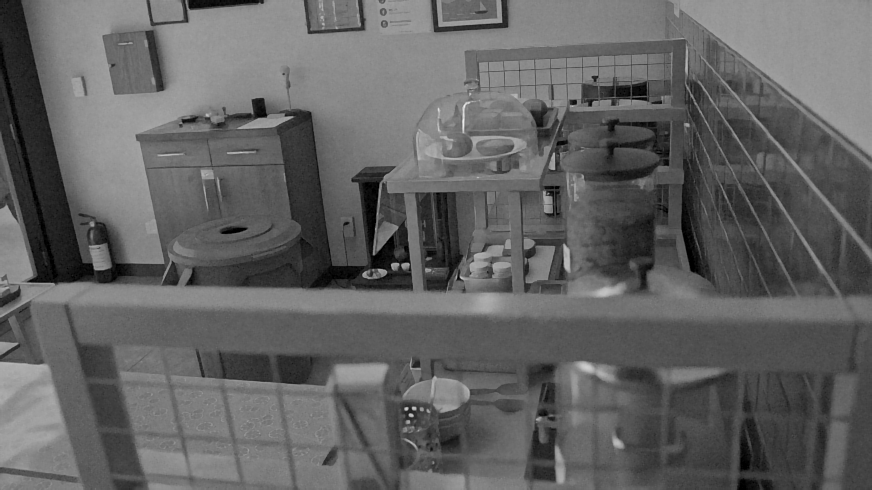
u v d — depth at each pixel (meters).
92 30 4.559
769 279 1.153
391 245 4.576
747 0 1.337
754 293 1.279
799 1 0.945
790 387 0.999
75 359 0.647
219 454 1.628
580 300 0.552
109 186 4.913
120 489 0.695
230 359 3.303
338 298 0.591
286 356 3.388
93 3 4.497
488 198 4.356
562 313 0.534
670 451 0.681
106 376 0.677
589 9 3.883
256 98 4.418
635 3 3.823
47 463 1.640
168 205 4.316
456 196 4.395
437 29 4.070
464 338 0.553
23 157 4.639
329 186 4.556
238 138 4.072
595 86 3.574
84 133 4.820
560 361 0.542
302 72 4.350
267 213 4.188
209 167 4.172
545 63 4.026
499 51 2.401
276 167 4.080
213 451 1.641
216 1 4.272
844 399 0.516
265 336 0.593
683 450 0.683
